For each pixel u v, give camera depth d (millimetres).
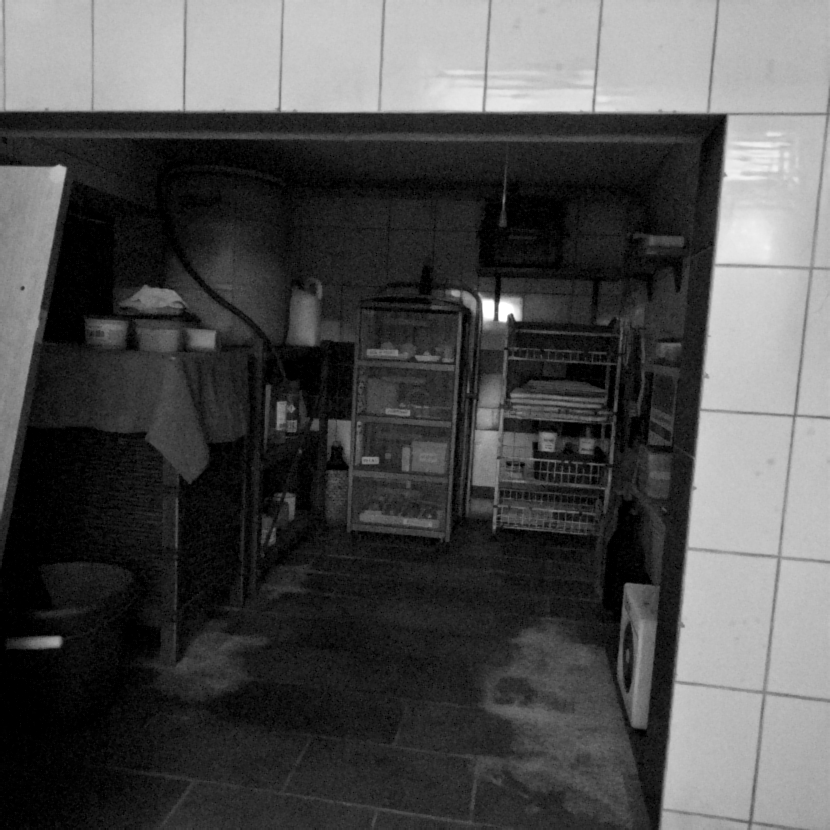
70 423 1473
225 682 1484
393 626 1820
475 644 1736
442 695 1478
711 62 945
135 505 1530
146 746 1245
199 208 1921
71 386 1464
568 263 2924
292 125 1104
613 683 1569
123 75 1074
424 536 2441
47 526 1579
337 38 1019
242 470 1867
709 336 978
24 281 1058
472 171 2464
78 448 1533
